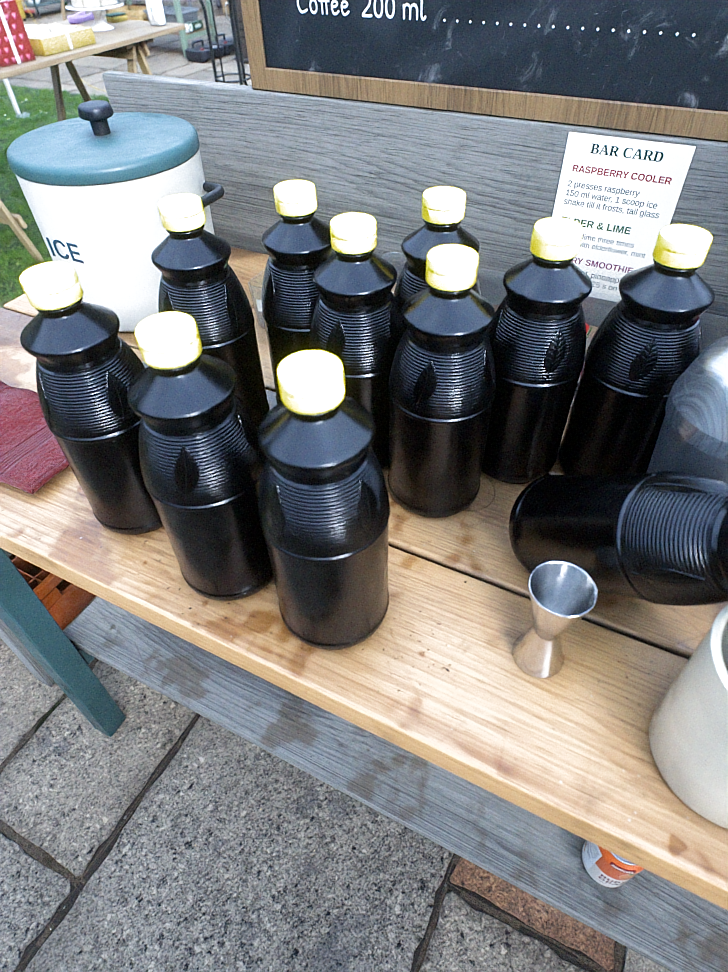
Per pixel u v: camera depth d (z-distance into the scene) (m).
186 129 0.722
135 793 1.199
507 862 0.843
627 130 0.632
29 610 0.961
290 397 0.318
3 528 0.554
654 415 0.494
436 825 0.877
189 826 1.156
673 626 0.469
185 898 1.075
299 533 0.360
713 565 0.334
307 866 1.105
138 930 1.043
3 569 0.891
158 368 0.359
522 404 0.509
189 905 1.067
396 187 0.783
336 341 0.491
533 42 0.622
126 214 0.678
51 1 8.144
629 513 0.373
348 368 0.502
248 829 1.150
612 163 0.653
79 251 0.706
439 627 0.472
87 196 0.657
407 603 0.488
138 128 0.722
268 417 0.352
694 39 0.564
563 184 0.689
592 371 0.501
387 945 1.021
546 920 1.041
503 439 0.543
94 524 0.555
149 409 0.363
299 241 0.517
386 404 0.539
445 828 0.874
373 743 0.962
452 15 0.638
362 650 0.460
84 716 1.312
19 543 0.543
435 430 0.472
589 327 0.775
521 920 1.044
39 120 4.590
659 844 0.365
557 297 0.449
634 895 0.813
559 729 0.415
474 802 0.898
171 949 1.024
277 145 0.820
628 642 0.460
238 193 0.900
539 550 0.450
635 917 0.796
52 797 1.197
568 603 0.416
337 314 0.482
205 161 0.890
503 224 0.751
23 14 7.837
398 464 0.523
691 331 0.456
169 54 6.222
